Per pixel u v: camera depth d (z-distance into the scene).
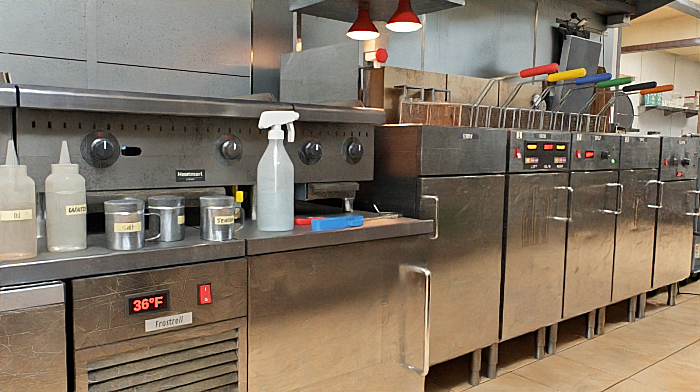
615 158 2.461
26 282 0.927
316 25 2.517
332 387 1.369
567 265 2.278
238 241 1.168
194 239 1.201
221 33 2.235
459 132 1.798
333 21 2.573
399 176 1.773
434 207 1.751
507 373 2.165
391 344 1.485
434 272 1.775
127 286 1.011
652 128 9.151
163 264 1.071
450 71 3.096
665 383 2.096
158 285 1.047
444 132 1.753
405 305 1.507
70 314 1.746
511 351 2.397
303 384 1.313
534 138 2.062
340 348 1.375
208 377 1.128
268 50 2.374
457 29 3.105
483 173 2.021
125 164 1.246
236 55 2.283
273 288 1.241
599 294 2.467
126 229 1.066
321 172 1.586
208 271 1.108
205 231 1.186
